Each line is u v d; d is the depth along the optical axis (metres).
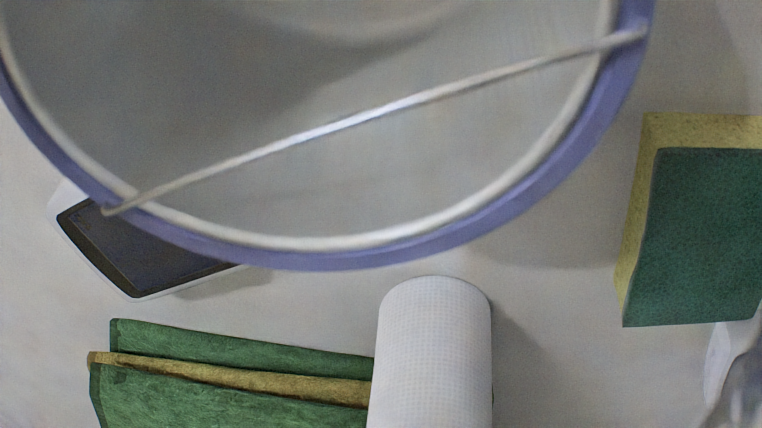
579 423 0.321
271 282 0.261
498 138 0.119
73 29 0.118
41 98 0.107
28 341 0.321
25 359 0.337
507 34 0.140
